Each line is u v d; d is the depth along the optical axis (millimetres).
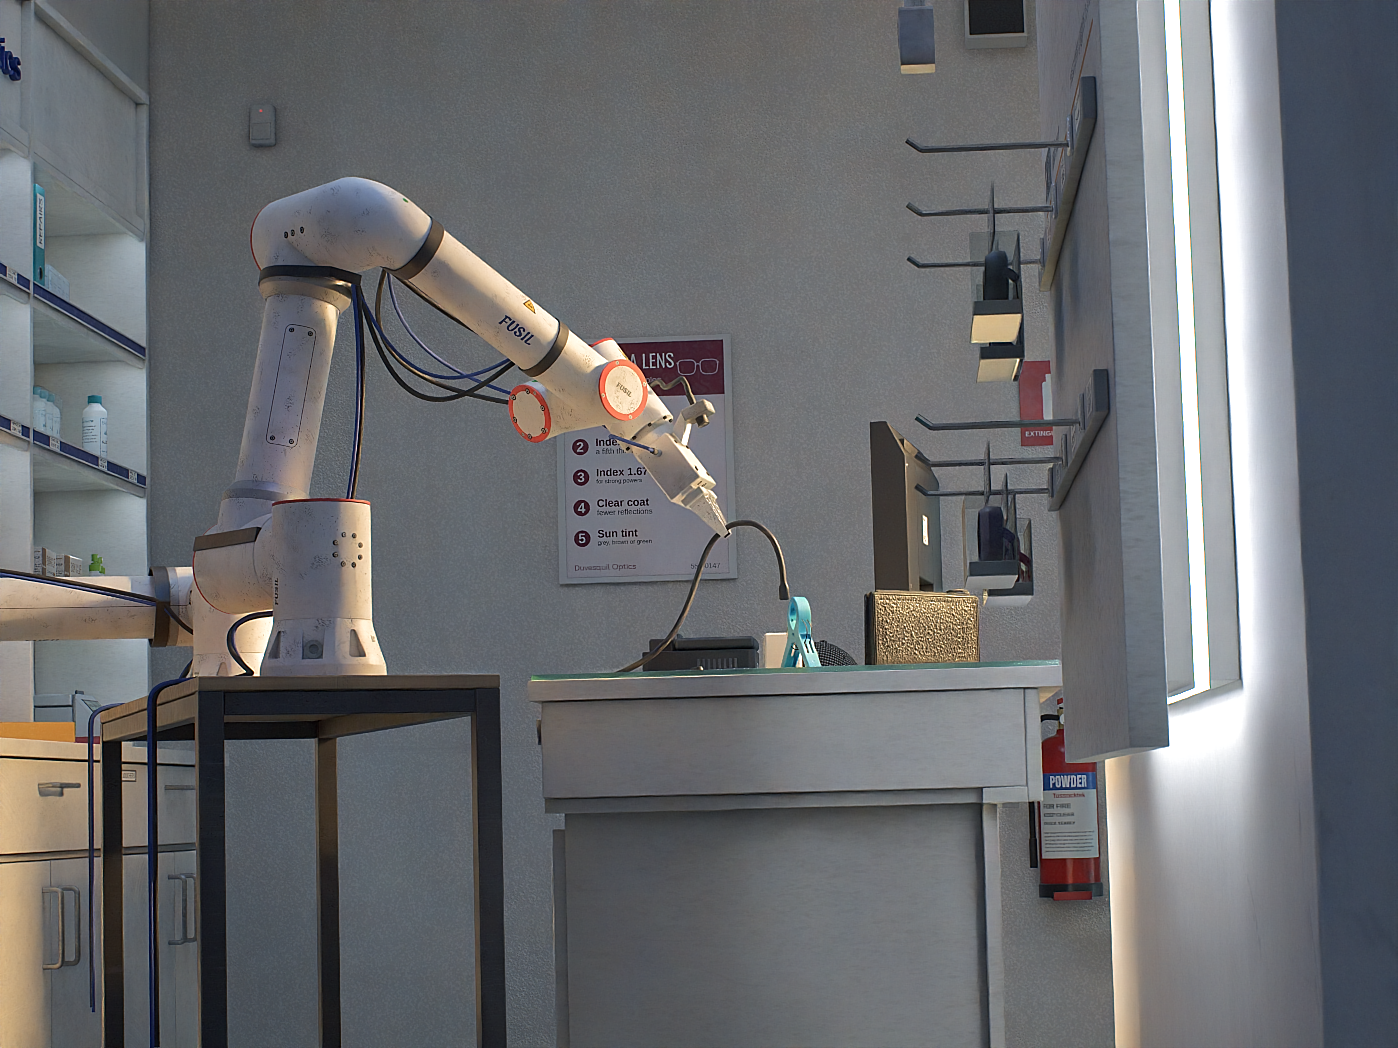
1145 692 2036
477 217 6929
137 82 6915
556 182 6922
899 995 3442
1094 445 2293
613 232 6899
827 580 6773
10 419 5025
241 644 3841
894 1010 3441
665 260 6882
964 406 6790
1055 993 6633
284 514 3225
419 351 6906
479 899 3108
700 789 3413
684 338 6843
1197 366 2107
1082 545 2489
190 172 6997
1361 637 1732
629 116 6925
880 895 3456
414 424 6889
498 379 6884
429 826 6786
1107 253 2084
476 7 6983
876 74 6888
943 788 3463
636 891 3479
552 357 3477
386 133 6968
